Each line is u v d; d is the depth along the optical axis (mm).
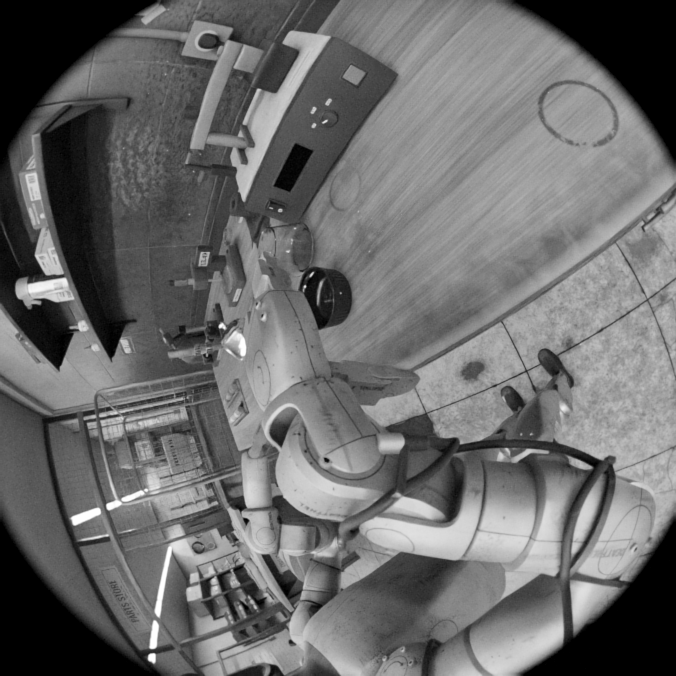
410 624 133
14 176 186
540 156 136
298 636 205
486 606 152
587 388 666
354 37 233
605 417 598
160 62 231
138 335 1082
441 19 130
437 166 216
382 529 97
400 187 257
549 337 786
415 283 268
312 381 134
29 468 740
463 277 224
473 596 163
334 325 361
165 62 238
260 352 160
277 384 142
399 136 240
